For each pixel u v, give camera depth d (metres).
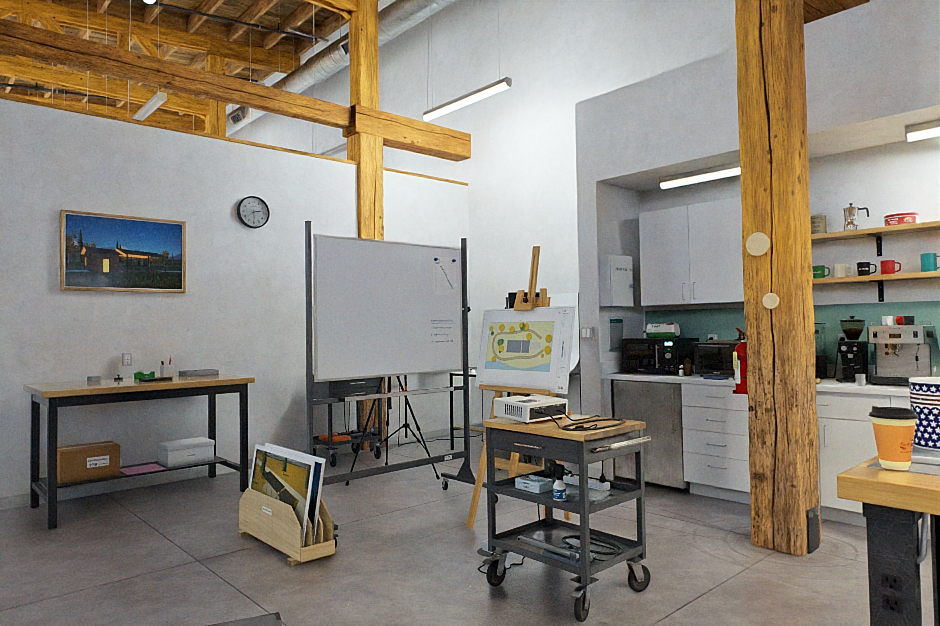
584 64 6.480
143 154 5.301
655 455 4.860
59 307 4.860
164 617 2.804
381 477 5.388
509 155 7.258
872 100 3.777
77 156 4.977
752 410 3.603
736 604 2.841
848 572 3.183
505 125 7.310
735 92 4.394
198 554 3.593
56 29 8.634
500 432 3.066
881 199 4.311
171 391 4.596
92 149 5.048
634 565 2.966
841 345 4.190
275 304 6.041
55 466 4.099
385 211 6.937
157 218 5.358
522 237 7.095
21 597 3.043
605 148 5.194
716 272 4.826
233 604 2.926
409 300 4.412
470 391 7.687
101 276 5.040
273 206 6.062
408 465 4.350
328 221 6.457
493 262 7.435
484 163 7.564
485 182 7.548
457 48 7.949
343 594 3.017
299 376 6.182
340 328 4.036
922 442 1.412
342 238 4.067
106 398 4.314
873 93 3.774
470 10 7.776
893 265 4.120
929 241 4.109
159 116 13.493
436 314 4.571
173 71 5.511
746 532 3.817
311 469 3.478
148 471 4.780
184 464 5.000
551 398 3.167
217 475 5.563
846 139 4.178
